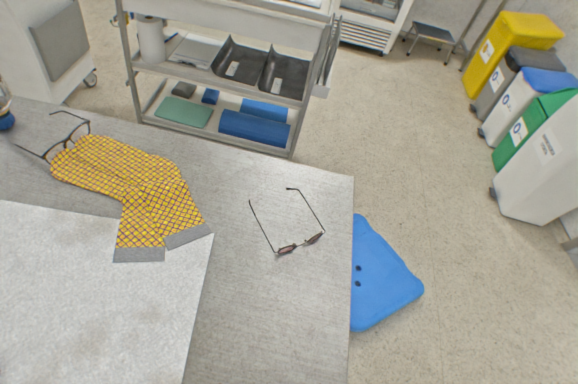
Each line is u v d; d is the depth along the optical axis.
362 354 1.428
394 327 1.521
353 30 2.858
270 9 1.267
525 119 2.073
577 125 1.628
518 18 2.465
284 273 0.622
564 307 1.715
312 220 0.705
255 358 0.527
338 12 2.718
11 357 0.468
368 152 2.220
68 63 1.808
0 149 0.694
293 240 0.668
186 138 0.796
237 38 2.851
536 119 1.963
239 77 1.654
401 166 2.184
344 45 3.060
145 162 0.728
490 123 2.464
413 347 1.476
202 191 0.708
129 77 1.625
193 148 0.779
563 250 1.958
